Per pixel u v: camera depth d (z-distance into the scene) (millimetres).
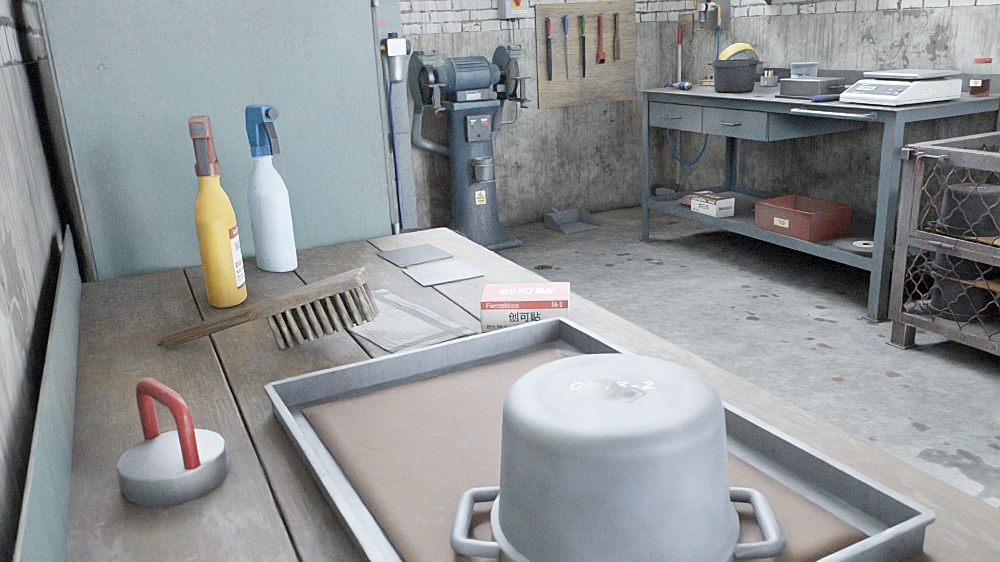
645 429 513
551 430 523
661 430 513
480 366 918
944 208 2874
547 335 982
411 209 2792
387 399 848
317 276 1317
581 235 4922
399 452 739
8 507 573
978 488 2148
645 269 4185
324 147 1523
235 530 644
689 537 525
